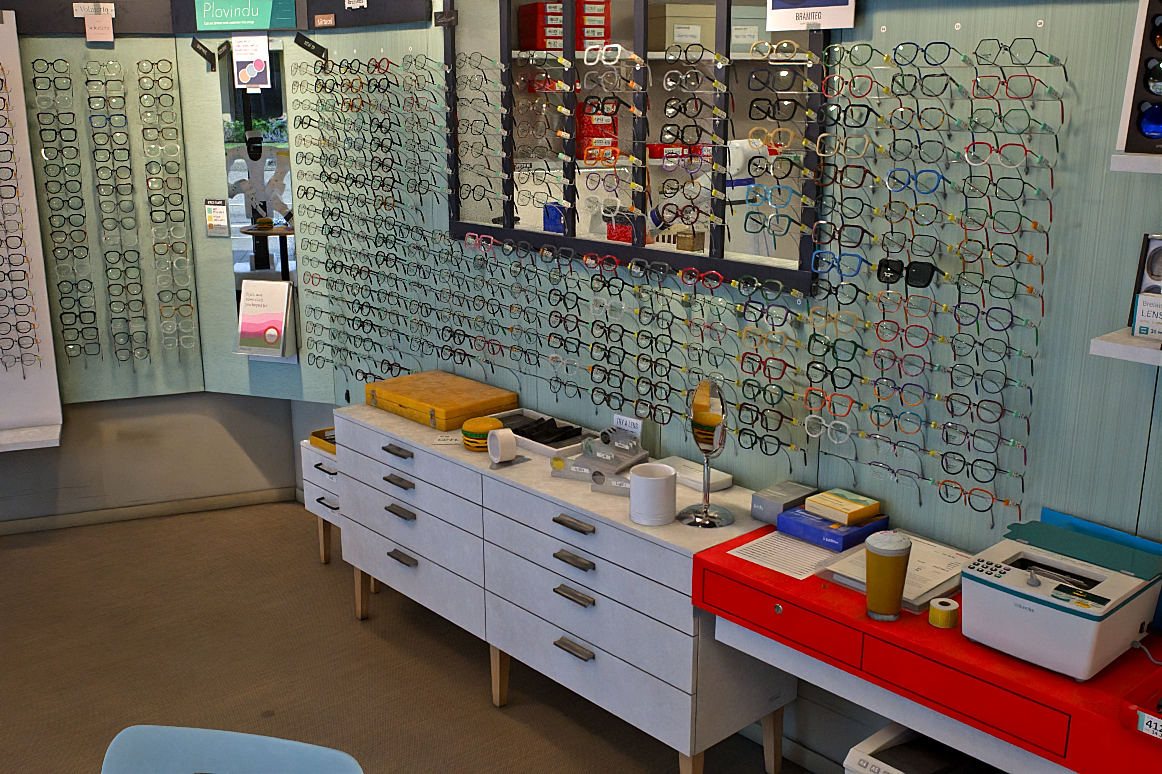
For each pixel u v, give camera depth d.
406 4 3.763
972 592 2.164
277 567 4.421
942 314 2.522
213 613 4.035
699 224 5.537
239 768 1.676
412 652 3.757
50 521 4.788
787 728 3.149
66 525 4.815
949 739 2.226
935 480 2.517
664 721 2.814
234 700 3.462
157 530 4.789
